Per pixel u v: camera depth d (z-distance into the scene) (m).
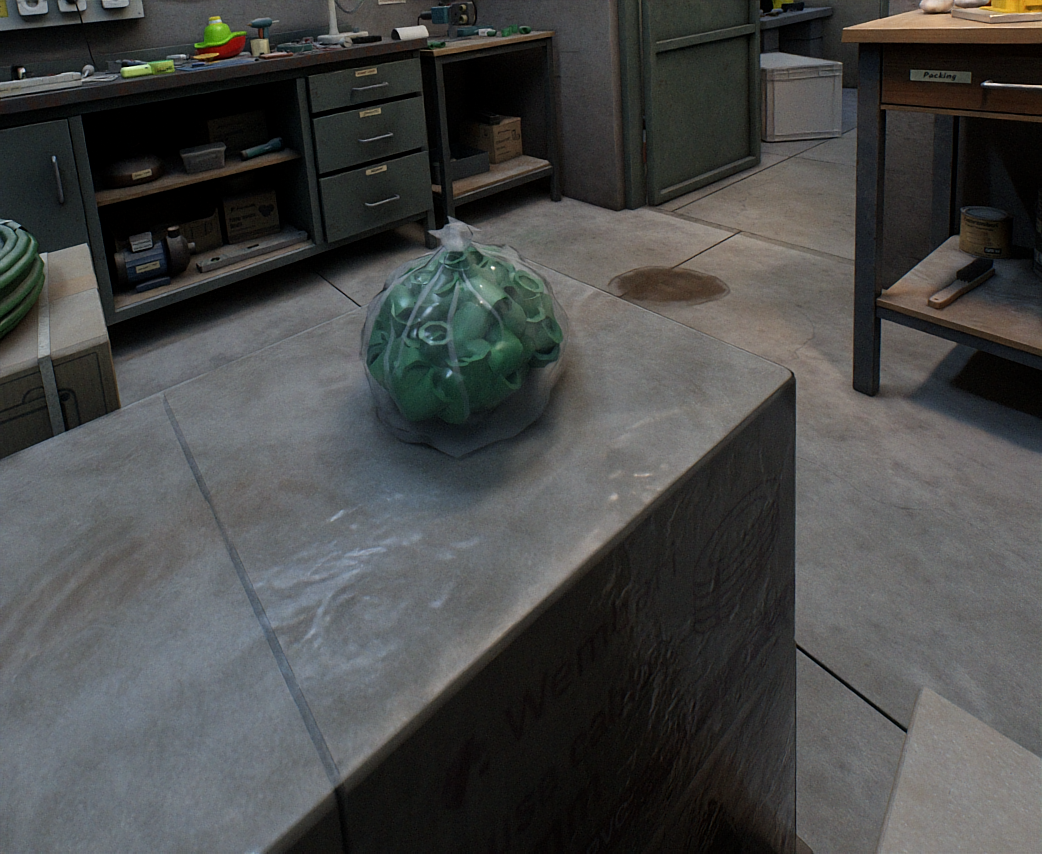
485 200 2.884
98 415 0.585
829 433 1.280
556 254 2.240
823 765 0.757
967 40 1.115
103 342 0.581
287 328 1.906
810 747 0.775
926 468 1.172
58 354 0.563
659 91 2.599
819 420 1.318
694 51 2.705
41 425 0.560
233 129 2.190
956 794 0.350
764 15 4.181
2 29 1.956
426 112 3.063
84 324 0.607
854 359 1.388
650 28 2.482
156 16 2.318
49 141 1.617
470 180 2.612
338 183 2.115
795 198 2.543
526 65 2.904
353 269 2.281
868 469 1.182
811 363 1.505
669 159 2.673
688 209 2.538
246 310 2.047
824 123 3.319
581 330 0.603
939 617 0.911
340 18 2.755
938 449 1.214
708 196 2.659
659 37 2.570
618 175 2.568
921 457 1.198
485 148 2.845
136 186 1.893
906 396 1.364
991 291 1.317
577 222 2.515
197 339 1.893
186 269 2.012
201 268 1.971
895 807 0.347
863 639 0.892
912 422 1.288
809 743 0.779
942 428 1.265
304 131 2.050
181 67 2.000
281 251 2.084
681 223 2.405
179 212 2.352
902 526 1.060
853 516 1.087
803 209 2.425
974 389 1.366
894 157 1.727
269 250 2.089
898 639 0.887
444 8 2.694
